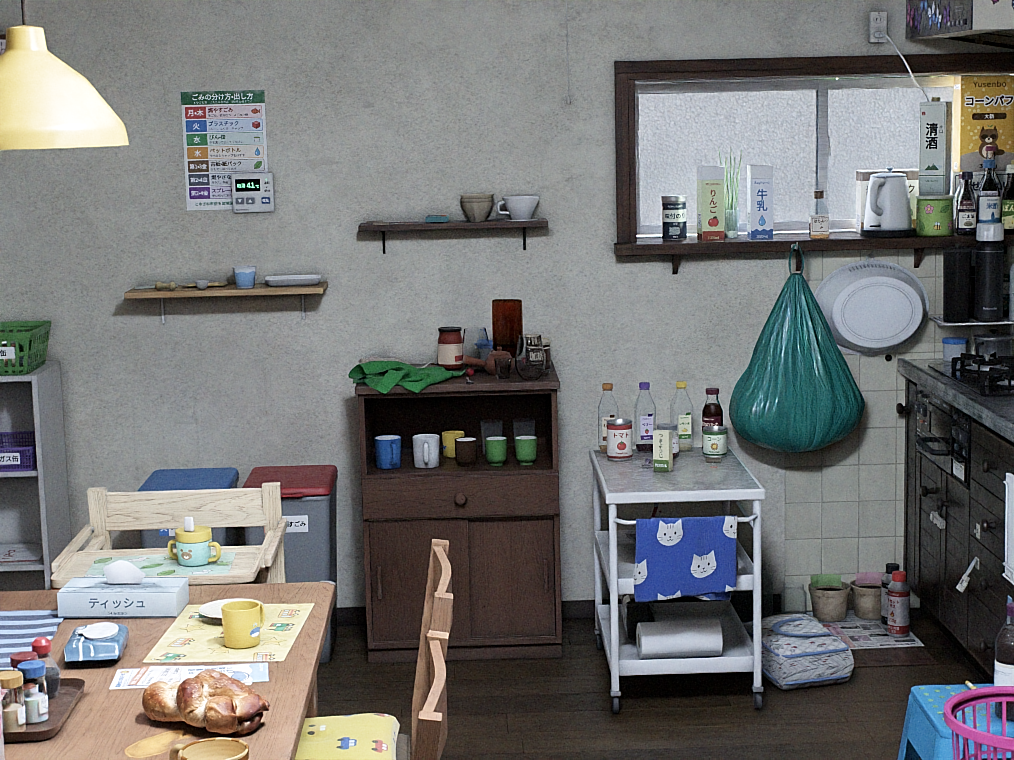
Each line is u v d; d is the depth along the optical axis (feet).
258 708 9.099
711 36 18.102
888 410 18.757
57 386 18.290
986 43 17.979
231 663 10.256
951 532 17.096
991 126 18.592
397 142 18.184
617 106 18.141
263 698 9.634
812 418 17.959
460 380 17.318
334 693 16.768
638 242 18.360
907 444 18.691
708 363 18.627
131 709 9.508
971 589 16.421
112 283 18.330
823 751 14.986
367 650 18.067
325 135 18.153
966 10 15.774
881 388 18.718
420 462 17.526
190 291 17.709
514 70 18.102
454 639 17.577
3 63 9.066
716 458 16.968
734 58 18.142
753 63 18.110
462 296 18.448
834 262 18.497
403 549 17.439
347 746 10.684
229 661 10.287
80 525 18.717
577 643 18.131
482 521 17.480
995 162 18.653
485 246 18.373
